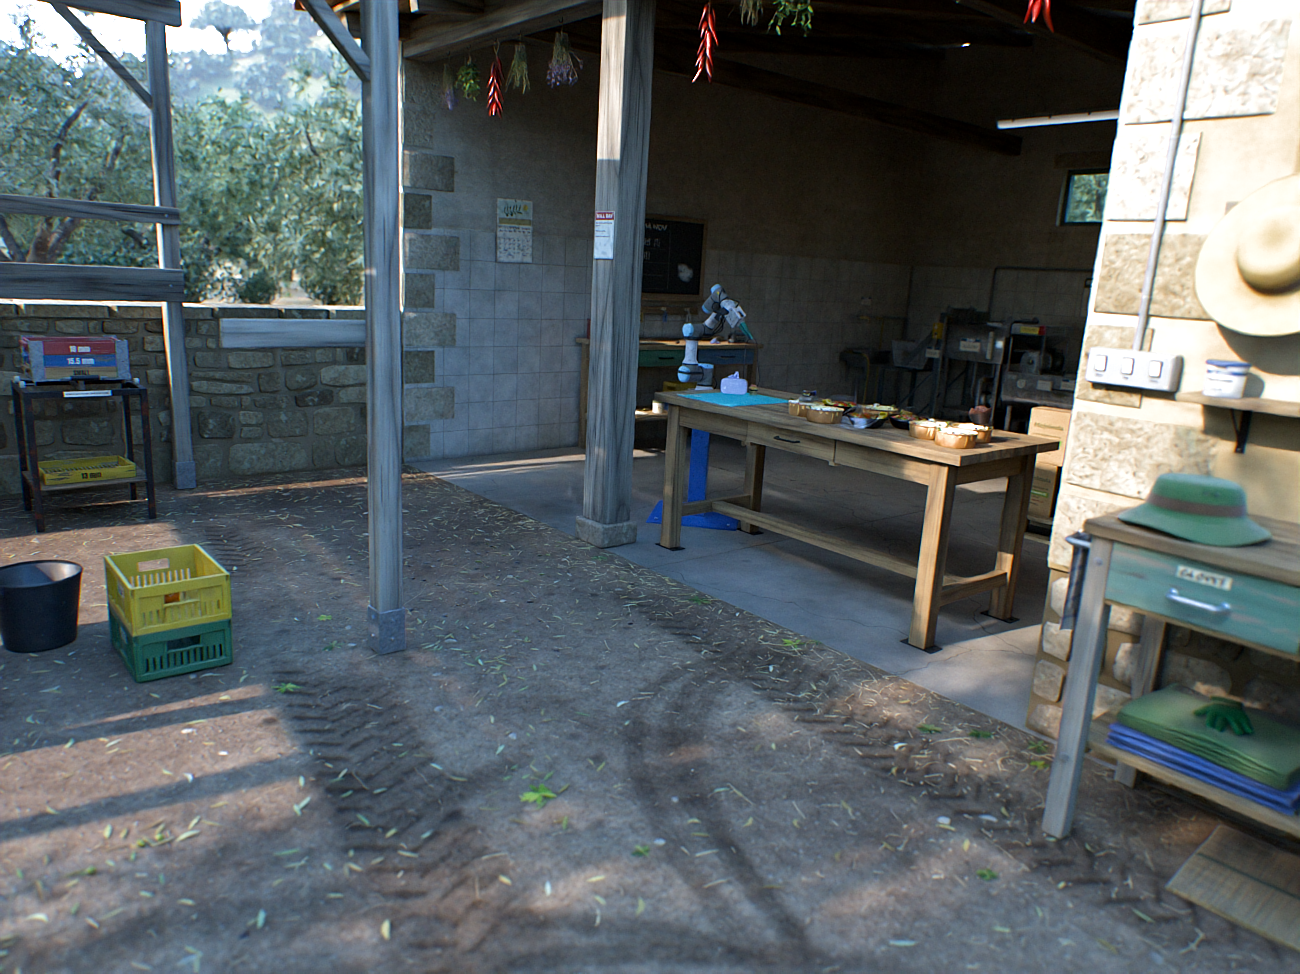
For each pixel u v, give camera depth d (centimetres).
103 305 507.7
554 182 671.6
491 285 656.1
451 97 607.8
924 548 356.9
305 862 216.2
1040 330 786.1
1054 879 225.7
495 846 226.0
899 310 968.1
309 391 590.6
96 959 183.6
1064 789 239.4
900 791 260.7
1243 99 234.7
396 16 287.2
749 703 309.8
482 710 294.3
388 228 299.8
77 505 494.2
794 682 327.6
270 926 195.1
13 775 244.4
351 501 534.4
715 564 455.6
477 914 202.3
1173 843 243.2
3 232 1244.7
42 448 504.6
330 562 427.1
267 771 253.0
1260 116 233.1
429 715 289.2
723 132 763.8
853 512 574.2
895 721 302.6
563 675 322.9
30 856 212.9
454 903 205.4
